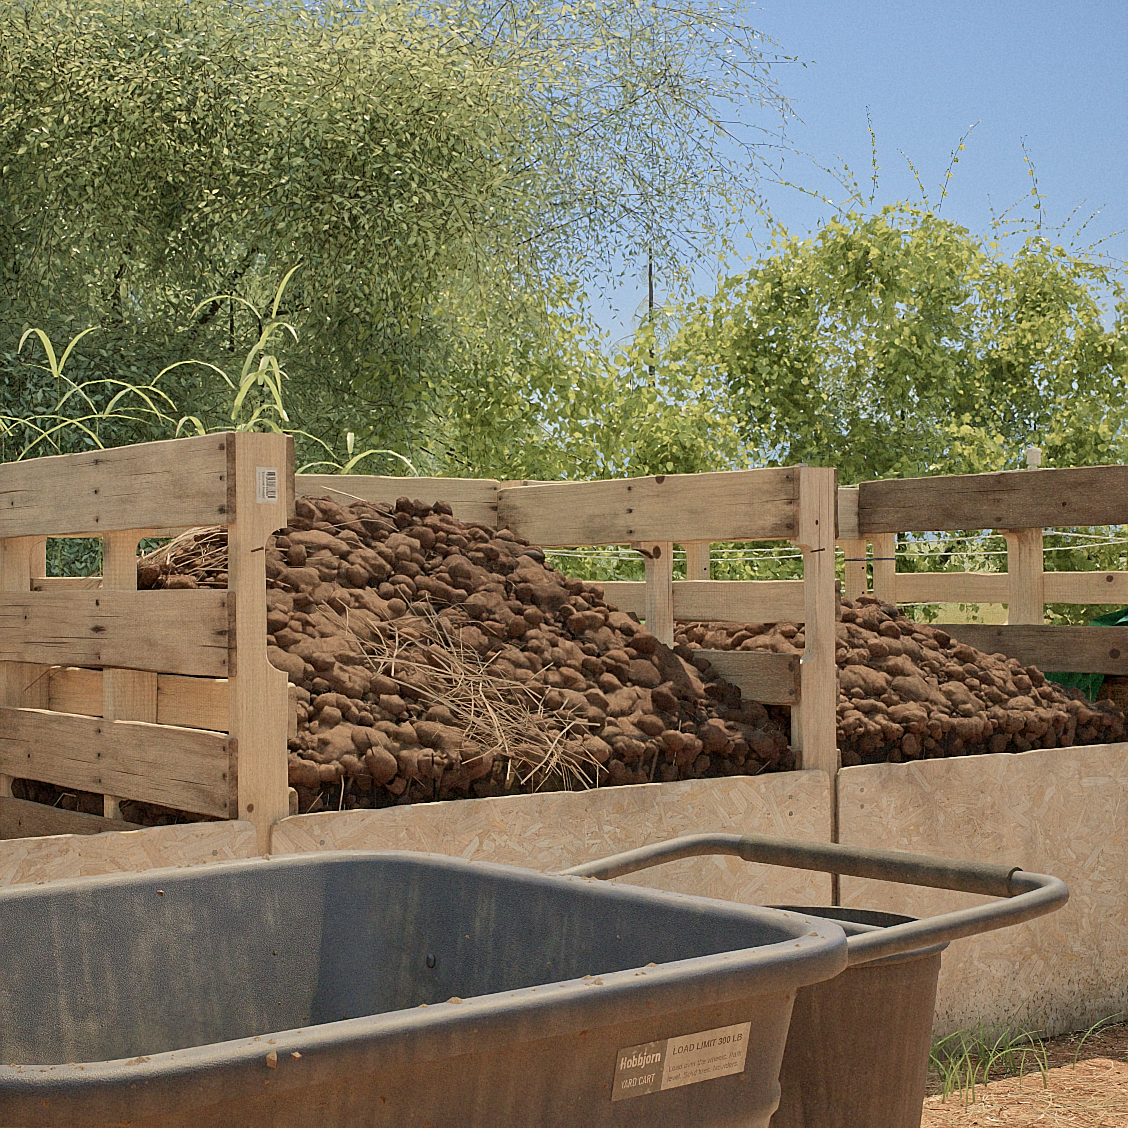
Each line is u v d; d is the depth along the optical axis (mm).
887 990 3128
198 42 13735
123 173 14795
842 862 2360
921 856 2285
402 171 13204
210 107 13406
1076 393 19841
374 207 12958
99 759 3558
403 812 3329
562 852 3522
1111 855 4407
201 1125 1367
